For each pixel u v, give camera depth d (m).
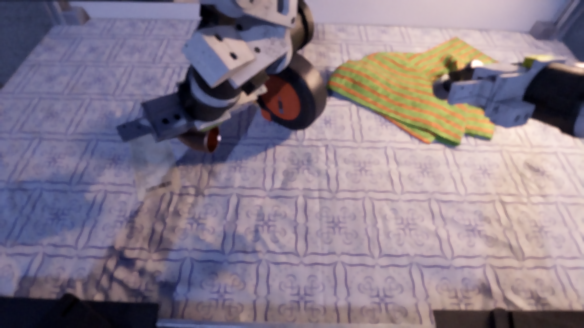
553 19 0.797
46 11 0.772
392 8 0.794
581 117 0.258
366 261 0.460
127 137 0.345
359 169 0.556
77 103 0.640
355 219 0.499
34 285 0.429
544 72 0.286
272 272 0.448
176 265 0.451
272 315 0.415
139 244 0.468
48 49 0.747
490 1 0.770
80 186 0.524
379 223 0.496
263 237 0.479
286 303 0.424
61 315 0.378
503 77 0.273
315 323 0.392
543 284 0.443
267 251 0.466
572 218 0.506
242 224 0.490
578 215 0.510
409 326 0.391
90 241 0.469
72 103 0.639
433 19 0.814
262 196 0.520
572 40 0.953
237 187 0.529
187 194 0.520
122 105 0.638
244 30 0.274
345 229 0.489
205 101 0.318
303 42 0.336
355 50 0.763
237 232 0.482
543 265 0.460
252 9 0.229
